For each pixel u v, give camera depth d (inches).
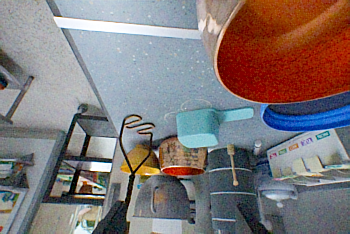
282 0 6.06
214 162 21.25
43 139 111.03
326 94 5.50
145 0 6.80
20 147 107.72
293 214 25.84
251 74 6.98
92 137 122.18
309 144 15.55
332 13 6.26
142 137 19.46
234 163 20.05
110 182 56.09
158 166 19.91
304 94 5.87
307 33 6.81
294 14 6.46
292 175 16.94
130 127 17.08
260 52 7.48
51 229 219.48
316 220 22.32
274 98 6.09
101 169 84.56
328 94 5.46
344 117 12.29
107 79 11.05
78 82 69.27
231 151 19.77
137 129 17.62
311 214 23.00
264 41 7.41
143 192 24.76
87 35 8.29
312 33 6.71
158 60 9.48
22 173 99.63
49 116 96.53
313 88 5.85
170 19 7.43
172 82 11.04
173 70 10.11
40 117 98.07
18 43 54.02
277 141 18.81
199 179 26.92
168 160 17.33
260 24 6.83
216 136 13.51
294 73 6.58
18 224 89.29
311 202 23.05
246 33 7.20
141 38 8.31
